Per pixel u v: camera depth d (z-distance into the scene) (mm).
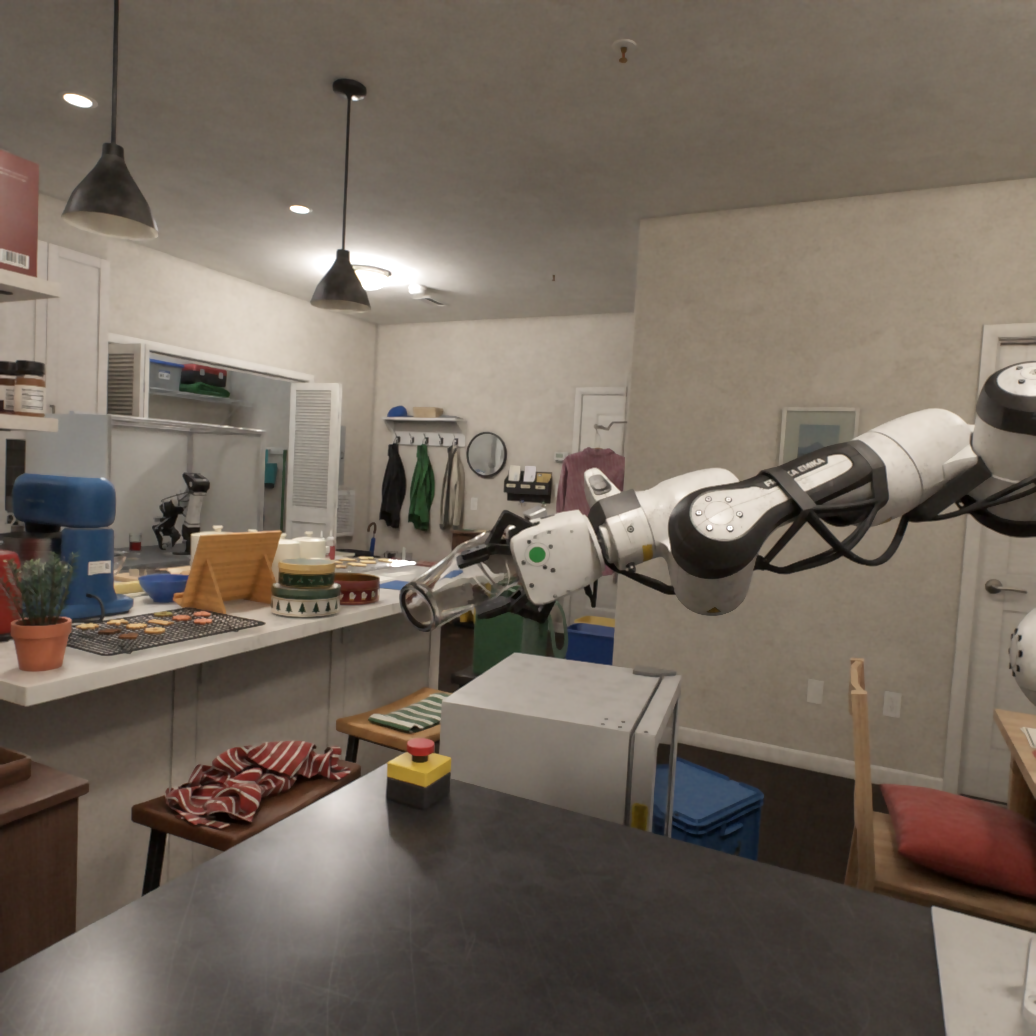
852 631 3441
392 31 2298
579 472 4395
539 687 1691
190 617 1849
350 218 4066
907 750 3354
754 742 3641
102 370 4277
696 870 912
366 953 724
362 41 2361
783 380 3544
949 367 3241
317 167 3388
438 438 6785
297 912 783
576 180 3377
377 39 2346
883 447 871
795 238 3504
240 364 5600
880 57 2296
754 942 774
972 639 3253
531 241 4296
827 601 3485
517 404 6442
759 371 3591
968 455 868
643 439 3855
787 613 3565
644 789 1424
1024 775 1652
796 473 814
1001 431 821
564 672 1832
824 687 3501
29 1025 611
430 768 1046
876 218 3351
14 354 3845
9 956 1131
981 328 3185
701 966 731
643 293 3834
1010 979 723
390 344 7012
